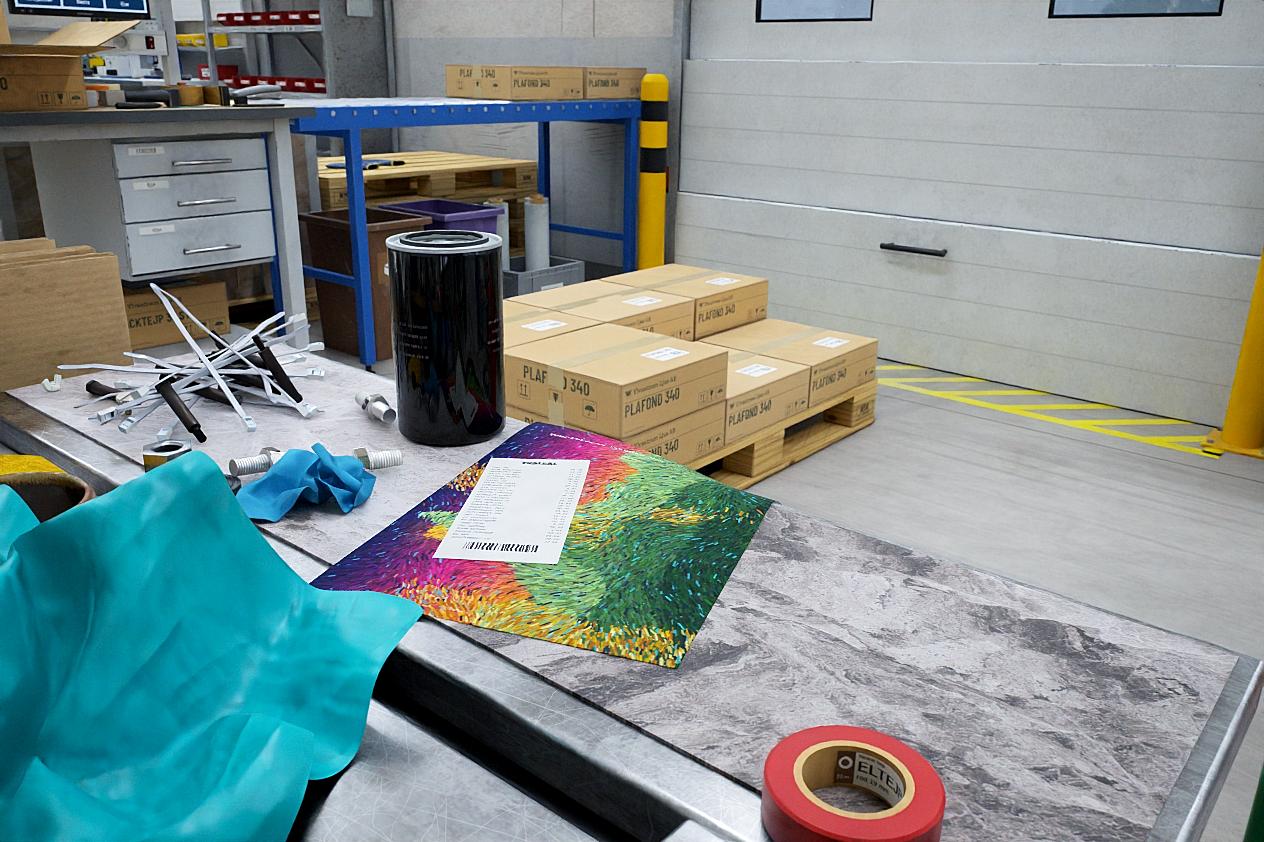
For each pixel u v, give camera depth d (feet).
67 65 8.267
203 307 10.442
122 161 8.797
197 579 1.418
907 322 12.190
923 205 11.863
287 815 1.097
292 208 10.000
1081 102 10.501
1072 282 10.849
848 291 12.599
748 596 1.776
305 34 19.493
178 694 1.361
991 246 11.315
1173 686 1.537
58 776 1.171
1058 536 7.831
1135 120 10.219
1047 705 1.485
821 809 1.176
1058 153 10.766
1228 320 9.985
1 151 10.557
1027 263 11.105
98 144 8.879
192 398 2.646
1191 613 6.744
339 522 2.032
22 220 10.878
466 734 1.578
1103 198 10.589
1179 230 10.205
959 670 1.568
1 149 10.553
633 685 1.515
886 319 12.358
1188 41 9.889
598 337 8.224
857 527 7.923
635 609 1.723
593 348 7.912
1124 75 10.185
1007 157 11.115
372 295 11.746
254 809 1.082
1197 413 10.370
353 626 1.477
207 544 1.432
